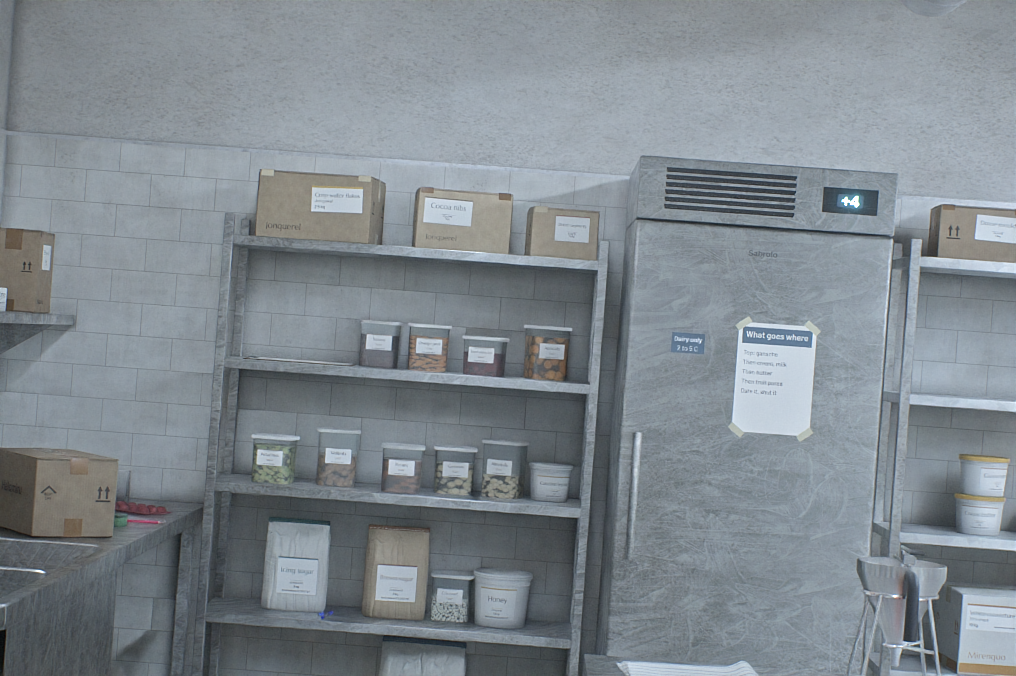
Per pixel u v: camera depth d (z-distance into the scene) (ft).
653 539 18.742
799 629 18.723
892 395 20.473
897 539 20.003
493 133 21.220
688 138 21.189
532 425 21.203
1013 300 21.123
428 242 20.178
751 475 18.726
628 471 18.743
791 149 21.173
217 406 20.050
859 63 21.160
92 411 21.274
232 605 20.649
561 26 21.206
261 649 21.254
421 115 21.231
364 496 20.037
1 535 17.150
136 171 21.259
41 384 21.281
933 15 19.896
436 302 21.215
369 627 20.040
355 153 21.243
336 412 21.234
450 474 20.504
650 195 18.746
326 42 21.244
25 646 13.962
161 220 21.257
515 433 21.206
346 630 20.043
